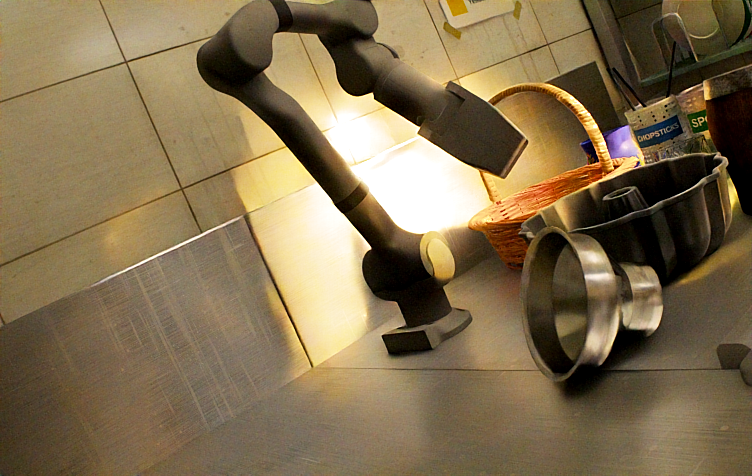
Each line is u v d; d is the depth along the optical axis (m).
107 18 0.990
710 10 1.419
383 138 1.225
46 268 0.902
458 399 0.706
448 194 1.255
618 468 0.462
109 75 0.981
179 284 0.972
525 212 1.243
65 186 0.929
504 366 0.738
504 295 0.998
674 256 0.741
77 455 0.867
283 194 1.106
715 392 0.496
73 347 0.884
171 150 1.017
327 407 0.855
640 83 1.593
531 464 0.520
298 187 1.122
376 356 0.979
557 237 0.660
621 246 0.740
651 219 0.720
